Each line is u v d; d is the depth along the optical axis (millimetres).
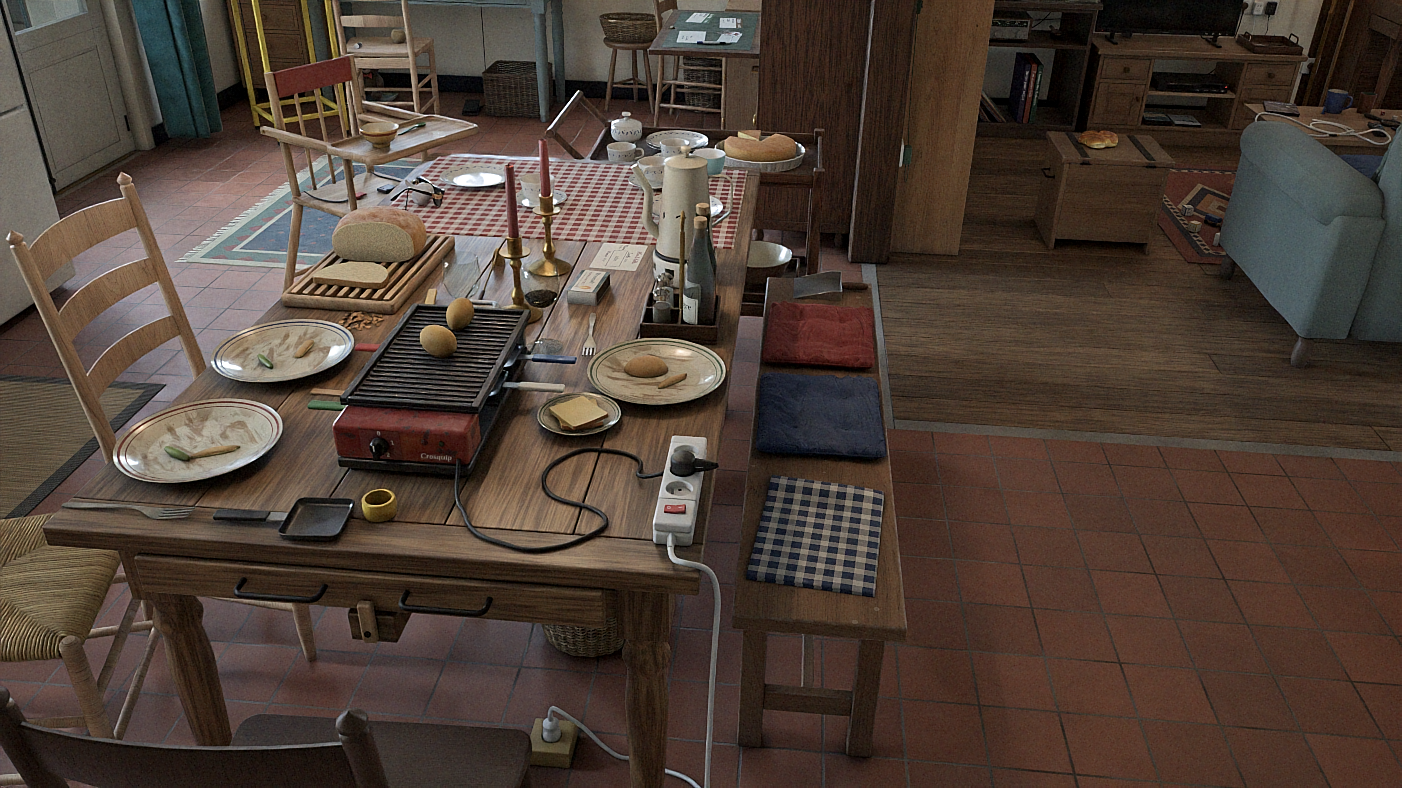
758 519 2092
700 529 1566
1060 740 2205
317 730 1606
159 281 2367
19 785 2064
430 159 3044
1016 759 2160
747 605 1873
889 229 4284
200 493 1623
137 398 3328
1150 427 3288
